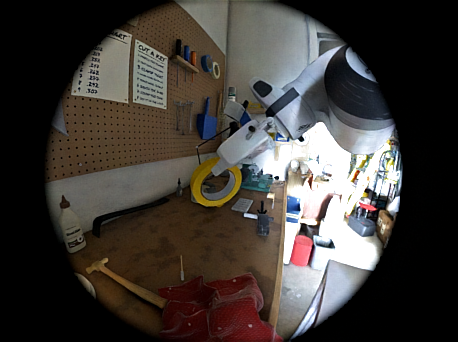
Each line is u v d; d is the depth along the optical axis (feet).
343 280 1.259
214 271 1.286
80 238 1.333
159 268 1.269
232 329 0.736
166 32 2.210
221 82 4.330
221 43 4.136
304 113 0.757
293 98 0.750
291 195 4.535
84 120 1.438
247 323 0.754
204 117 3.332
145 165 2.390
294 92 0.743
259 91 0.836
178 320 0.792
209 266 1.338
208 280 1.190
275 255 1.501
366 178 7.800
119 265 1.239
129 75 1.823
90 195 1.658
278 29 3.833
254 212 2.418
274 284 1.173
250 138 0.677
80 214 1.558
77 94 1.307
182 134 3.035
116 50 1.570
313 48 3.621
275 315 0.908
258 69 4.279
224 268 1.324
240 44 4.313
